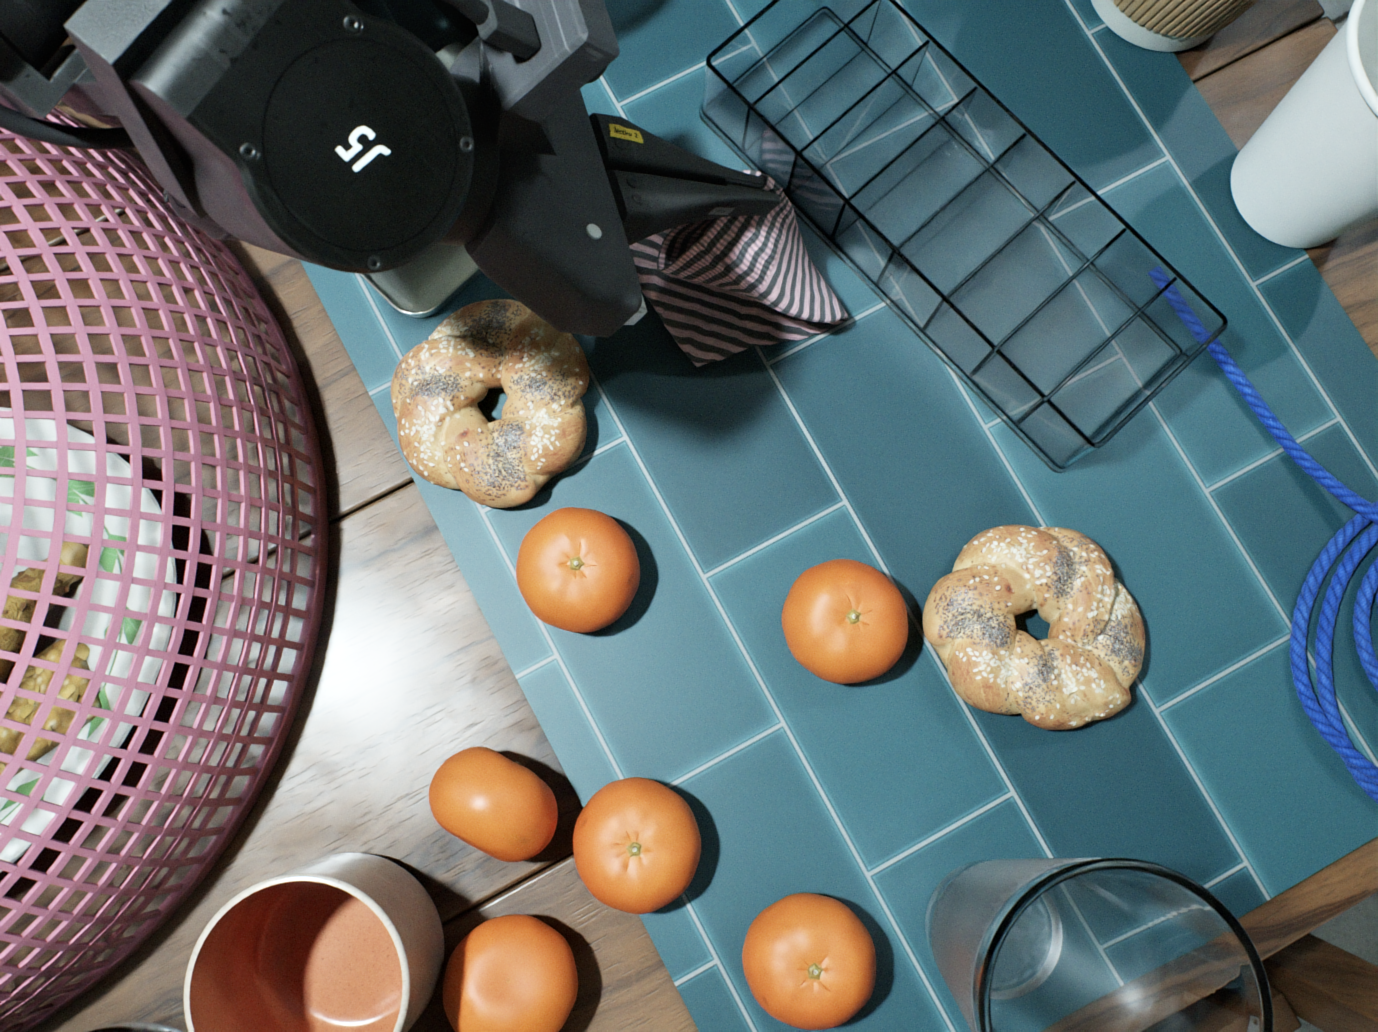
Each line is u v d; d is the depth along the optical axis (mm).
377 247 282
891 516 519
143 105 260
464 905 493
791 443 524
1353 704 508
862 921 490
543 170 380
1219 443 527
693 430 524
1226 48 563
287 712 491
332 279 534
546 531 481
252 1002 466
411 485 522
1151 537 519
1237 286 539
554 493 519
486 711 506
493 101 345
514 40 315
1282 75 561
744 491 520
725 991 485
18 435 386
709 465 522
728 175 442
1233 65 562
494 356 504
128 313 534
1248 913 496
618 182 403
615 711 503
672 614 511
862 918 491
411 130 278
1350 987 579
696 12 558
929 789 500
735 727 503
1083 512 521
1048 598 488
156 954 488
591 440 523
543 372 499
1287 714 507
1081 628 487
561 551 477
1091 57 557
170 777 432
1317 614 514
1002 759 502
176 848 451
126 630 485
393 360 528
